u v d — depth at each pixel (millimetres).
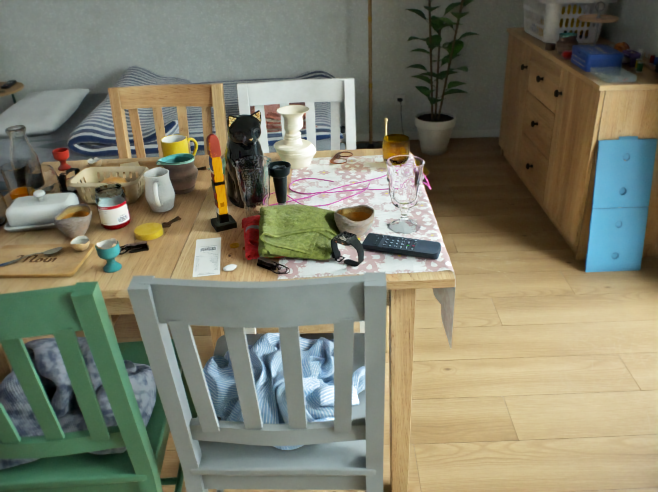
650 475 1676
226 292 932
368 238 1356
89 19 3871
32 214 1499
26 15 3856
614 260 2611
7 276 1305
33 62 4001
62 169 1877
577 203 2642
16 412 1234
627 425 1845
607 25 3194
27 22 3877
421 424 1889
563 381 2033
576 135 2624
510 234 2969
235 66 4021
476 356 2168
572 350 2173
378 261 1308
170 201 1568
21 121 3173
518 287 2551
